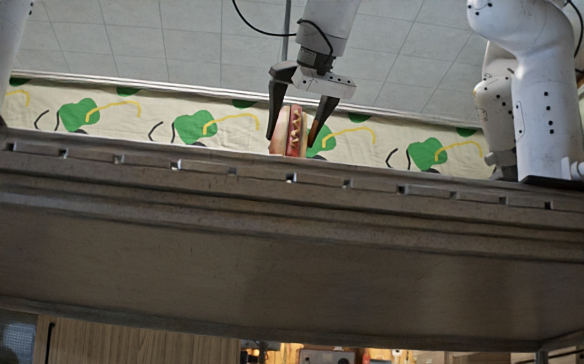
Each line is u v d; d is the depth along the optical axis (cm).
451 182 67.8
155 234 79.6
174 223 61.9
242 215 63.8
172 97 186.8
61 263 104.1
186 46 329.1
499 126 96.3
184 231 64.3
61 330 168.2
